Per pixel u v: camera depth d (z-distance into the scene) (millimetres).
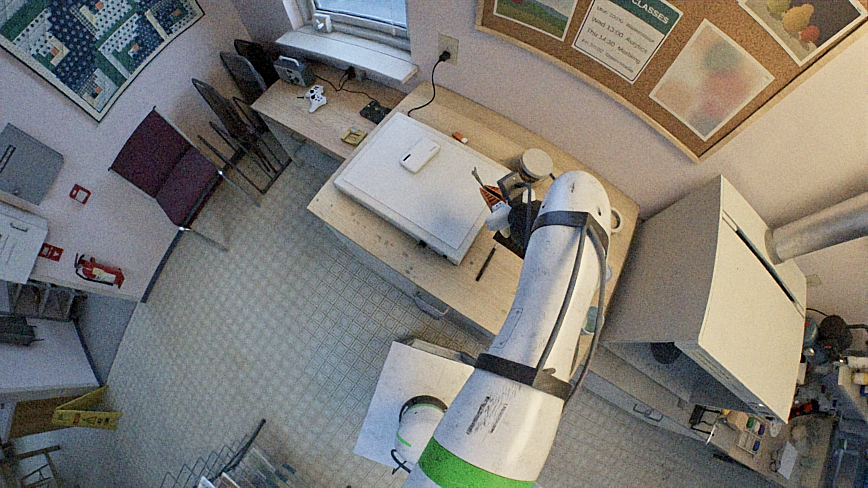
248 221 1837
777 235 407
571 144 928
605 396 1279
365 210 910
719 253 446
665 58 432
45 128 520
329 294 1691
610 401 1353
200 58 1186
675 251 626
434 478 204
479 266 855
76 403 1000
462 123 1006
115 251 1237
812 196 312
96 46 564
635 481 1247
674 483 1187
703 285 452
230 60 1210
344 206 915
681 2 296
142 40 765
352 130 1139
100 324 1571
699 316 423
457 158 887
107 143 906
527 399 223
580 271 279
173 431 1360
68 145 676
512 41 686
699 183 635
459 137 972
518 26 631
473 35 760
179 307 1651
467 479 191
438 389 789
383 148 901
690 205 628
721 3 234
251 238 1799
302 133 1177
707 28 297
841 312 340
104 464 1140
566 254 288
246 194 1597
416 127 925
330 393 1519
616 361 811
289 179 1923
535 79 784
